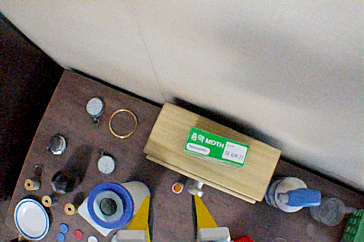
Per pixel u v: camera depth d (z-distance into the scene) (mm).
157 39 333
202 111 604
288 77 281
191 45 311
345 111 288
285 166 681
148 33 325
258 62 281
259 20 209
